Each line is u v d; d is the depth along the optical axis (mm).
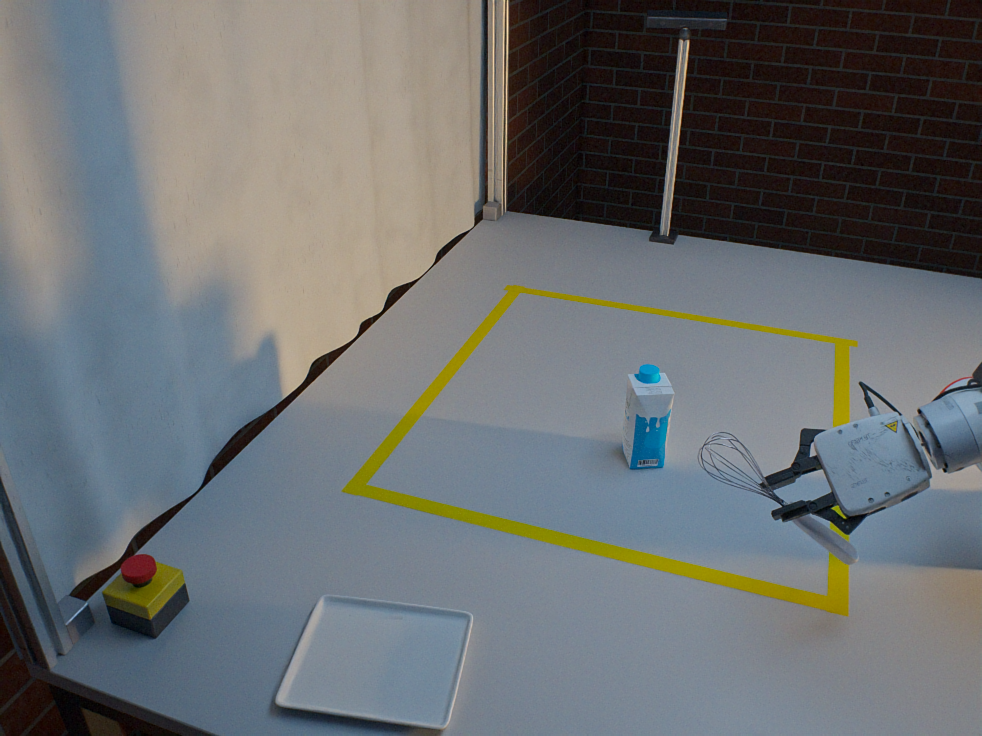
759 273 1937
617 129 3794
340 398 1489
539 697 964
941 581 1116
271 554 1159
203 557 1152
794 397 1498
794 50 3392
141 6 1022
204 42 1127
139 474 1170
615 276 1918
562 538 1189
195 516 1223
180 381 1206
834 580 1119
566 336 1682
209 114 1169
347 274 1607
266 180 1325
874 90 3360
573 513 1234
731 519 1224
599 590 1106
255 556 1155
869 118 3415
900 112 3364
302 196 1446
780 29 3374
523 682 982
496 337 1677
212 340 1291
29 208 925
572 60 3534
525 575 1128
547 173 3487
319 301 1561
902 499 951
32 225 933
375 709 940
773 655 1014
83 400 1050
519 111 3020
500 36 2006
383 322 1728
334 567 1139
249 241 1305
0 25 846
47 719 1357
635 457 1308
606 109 3768
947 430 911
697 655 1015
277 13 1282
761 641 1033
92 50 947
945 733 919
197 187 1186
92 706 1011
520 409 1463
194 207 1190
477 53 2039
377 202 1703
